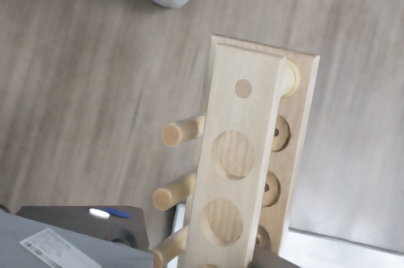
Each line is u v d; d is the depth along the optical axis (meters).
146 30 0.404
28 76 0.400
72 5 0.402
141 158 0.402
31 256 0.126
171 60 0.404
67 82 0.401
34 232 0.133
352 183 0.409
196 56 0.405
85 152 0.401
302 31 0.409
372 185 0.410
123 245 0.140
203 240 0.181
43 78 0.400
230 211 0.223
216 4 0.406
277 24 0.408
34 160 0.399
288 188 0.214
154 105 0.403
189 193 0.201
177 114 0.404
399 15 0.412
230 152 0.220
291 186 0.214
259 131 0.171
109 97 0.402
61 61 0.401
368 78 0.411
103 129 0.401
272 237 0.218
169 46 0.404
